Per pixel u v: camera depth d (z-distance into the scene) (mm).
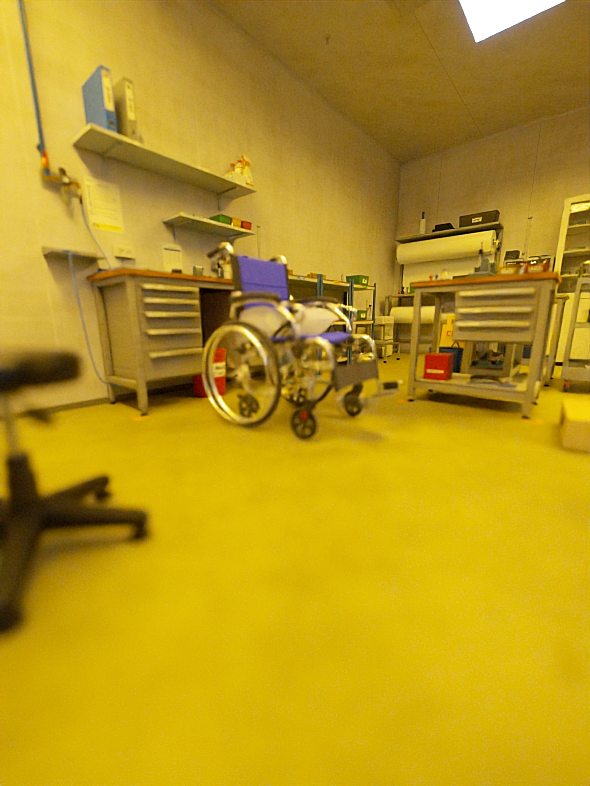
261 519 979
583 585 729
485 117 3993
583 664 564
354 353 1862
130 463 1368
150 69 2281
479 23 2677
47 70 1878
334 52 3001
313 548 854
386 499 1082
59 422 1927
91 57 2022
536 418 1934
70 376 759
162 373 2094
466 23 2715
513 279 1828
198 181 2553
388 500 1076
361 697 517
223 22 2635
